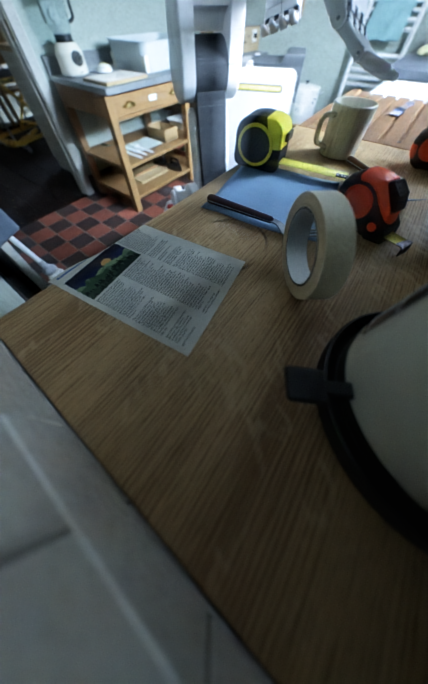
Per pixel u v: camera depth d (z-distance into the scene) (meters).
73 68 1.420
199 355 0.222
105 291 0.269
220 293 0.268
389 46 1.767
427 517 0.133
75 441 0.174
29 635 0.055
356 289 0.273
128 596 0.089
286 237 0.274
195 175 0.933
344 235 0.182
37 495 0.095
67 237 1.725
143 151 1.824
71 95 1.494
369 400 0.147
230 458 0.172
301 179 0.437
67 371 0.212
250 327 0.241
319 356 0.222
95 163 1.932
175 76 0.717
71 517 0.101
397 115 0.677
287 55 1.493
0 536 0.069
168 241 0.325
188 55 0.635
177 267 0.294
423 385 0.114
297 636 0.124
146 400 0.197
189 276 0.284
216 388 0.203
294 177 0.442
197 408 0.193
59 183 2.226
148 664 0.073
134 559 0.112
